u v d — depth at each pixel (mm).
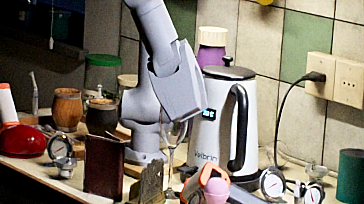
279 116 2361
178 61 2061
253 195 2094
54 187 2239
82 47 3182
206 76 2293
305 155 2532
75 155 2432
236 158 2228
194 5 2780
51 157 2380
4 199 2438
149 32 2060
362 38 2380
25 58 3398
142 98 2374
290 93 2553
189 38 2803
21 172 2323
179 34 2831
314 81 2413
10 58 3462
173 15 2844
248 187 2299
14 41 3438
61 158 2325
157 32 2058
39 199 2341
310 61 2458
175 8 2836
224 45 2499
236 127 2282
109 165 2184
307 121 2520
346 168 2276
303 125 2530
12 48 3449
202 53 2500
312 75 2413
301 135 2537
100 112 2548
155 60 2069
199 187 2075
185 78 2049
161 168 2173
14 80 3454
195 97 2044
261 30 2607
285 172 2477
